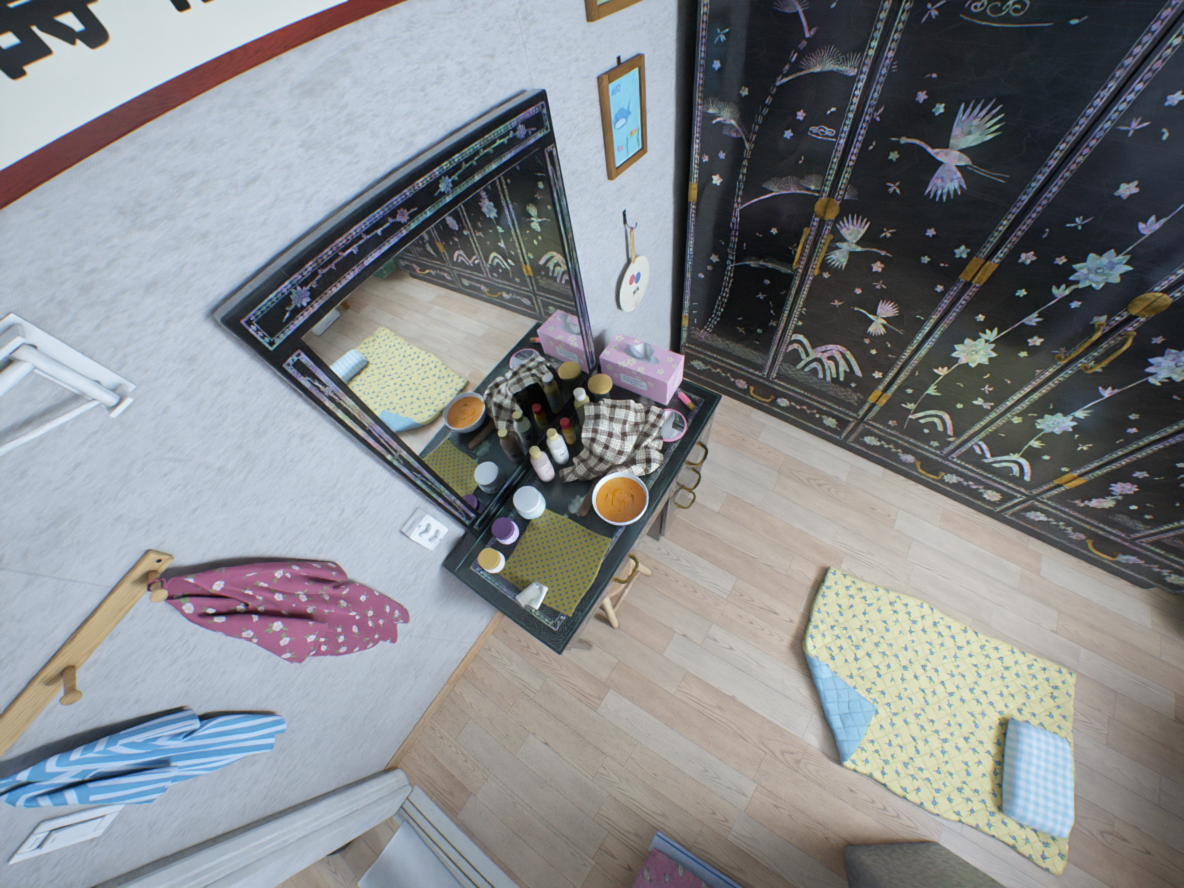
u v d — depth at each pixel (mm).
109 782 451
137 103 279
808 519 1706
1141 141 561
